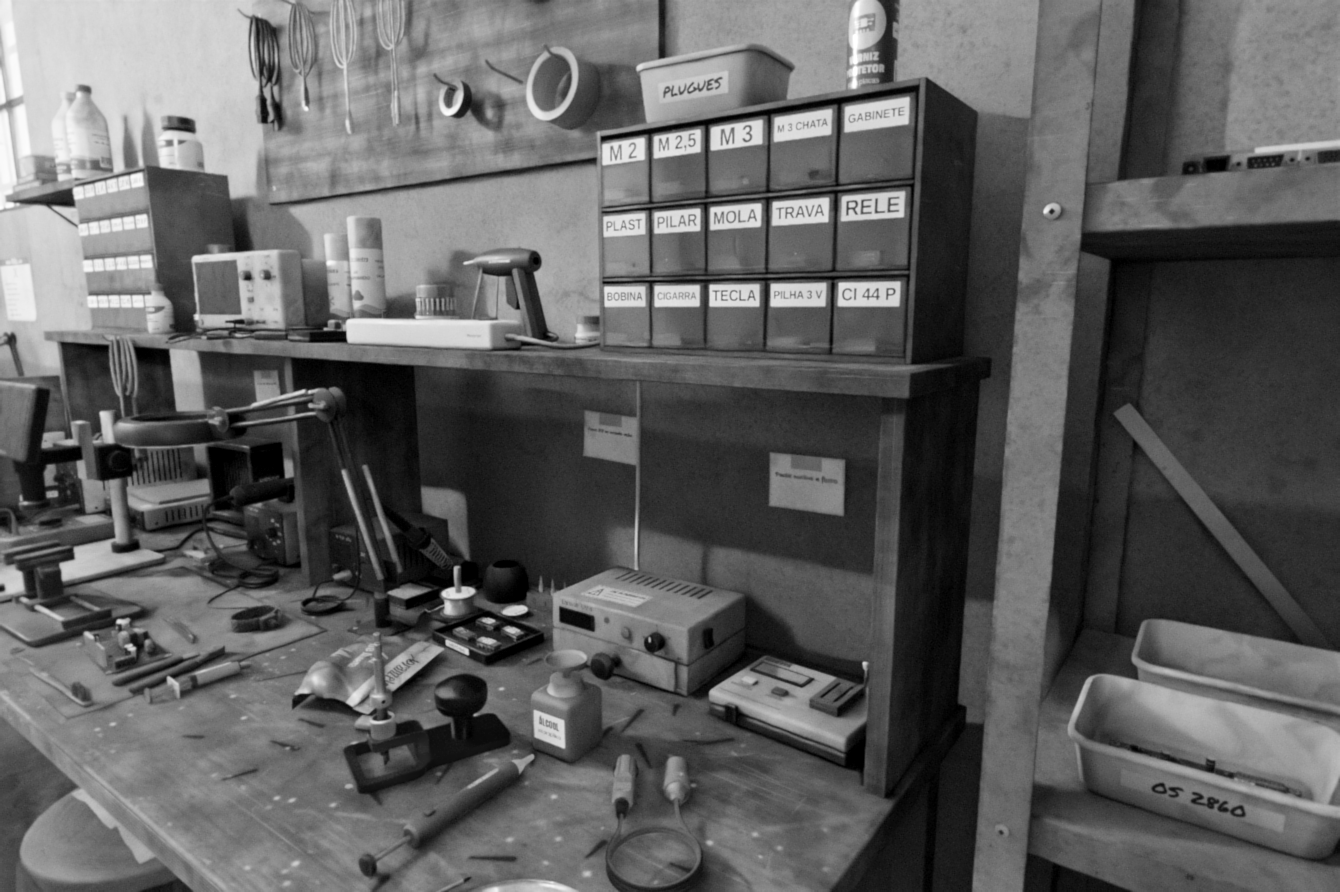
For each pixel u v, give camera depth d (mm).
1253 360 768
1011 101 859
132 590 1293
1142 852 515
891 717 737
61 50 2270
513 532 1432
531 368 911
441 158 1379
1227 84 750
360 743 826
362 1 1443
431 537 1261
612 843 664
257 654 1058
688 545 1203
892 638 719
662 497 1220
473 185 1365
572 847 681
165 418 1364
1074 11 465
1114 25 795
